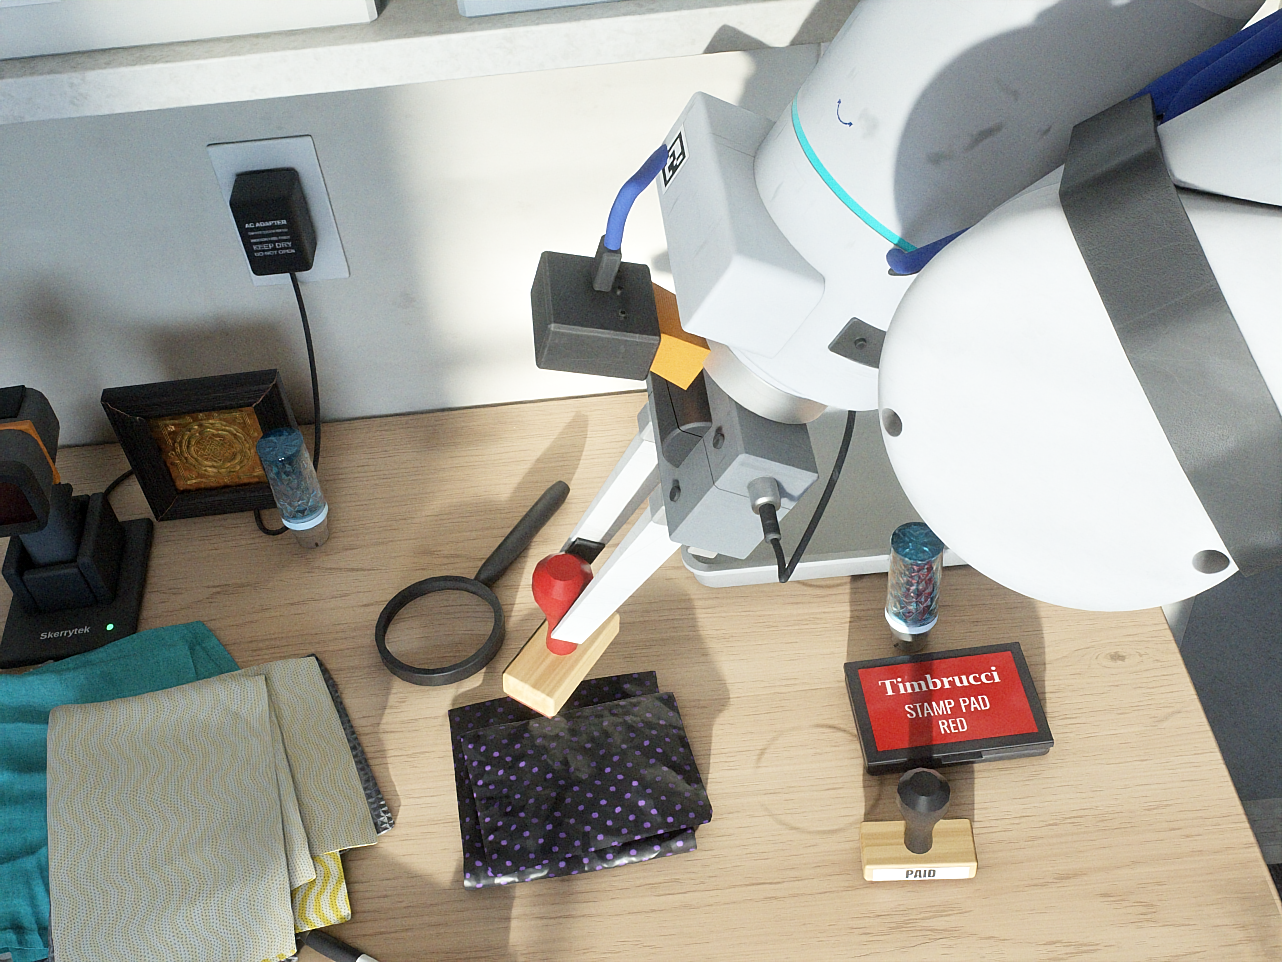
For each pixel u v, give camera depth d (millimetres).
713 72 914
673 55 573
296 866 801
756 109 935
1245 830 795
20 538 937
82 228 970
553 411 1089
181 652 925
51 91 569
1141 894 773
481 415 1092
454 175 957
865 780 837
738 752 858
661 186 515
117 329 1033
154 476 1003
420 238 992
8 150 925
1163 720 850
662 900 793
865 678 869
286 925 779
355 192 962
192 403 959
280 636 951
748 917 782
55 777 828
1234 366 287
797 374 493
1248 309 284
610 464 1043
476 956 778
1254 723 1890
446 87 911
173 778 837
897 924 772
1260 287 283
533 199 974
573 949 777
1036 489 325
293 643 946
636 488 631
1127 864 786
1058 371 311
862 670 874
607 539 657
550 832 804
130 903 787
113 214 964
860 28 445
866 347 484
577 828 806
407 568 986
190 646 945
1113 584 324
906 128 433
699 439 544
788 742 860
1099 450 313
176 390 954
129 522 1023
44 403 900
